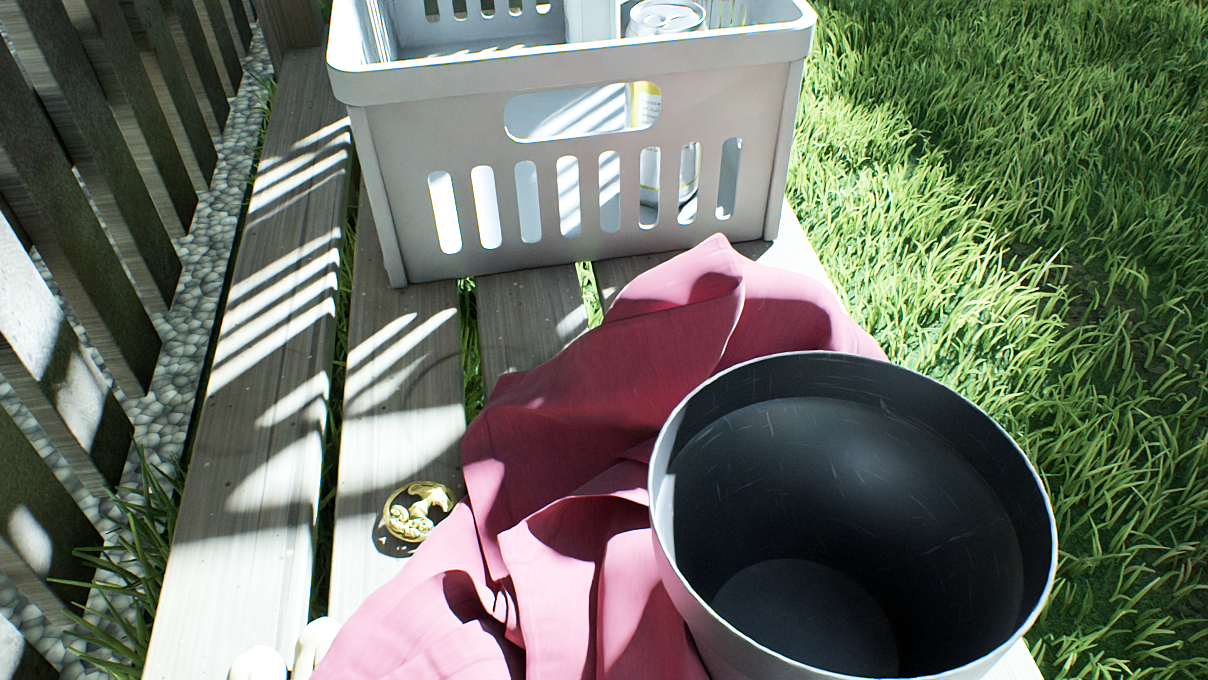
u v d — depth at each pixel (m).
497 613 0.391
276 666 0.390
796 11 0.544
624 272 0.625
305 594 0.452
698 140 0.573
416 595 0.399
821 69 1.319
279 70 0.907
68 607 0.609
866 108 1.199
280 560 0.460
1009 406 0.825
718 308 0.452
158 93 0.929
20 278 0.600
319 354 0.571
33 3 0.662
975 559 0.362
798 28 0.522
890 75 1.308
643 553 0.415
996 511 0.353
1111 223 1.001
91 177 0.745
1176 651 0.656
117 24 0.814
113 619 0.612
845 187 1.100
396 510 0.472
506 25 0.884
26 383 0.604
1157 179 1.065
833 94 1.270
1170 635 0.666
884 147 1.147
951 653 0.353
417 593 0.399
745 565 0.441
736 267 0.465
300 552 0.464
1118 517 0.742
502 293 0.611
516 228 0.598
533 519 0.440
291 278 0.628
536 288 0.614
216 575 0.455
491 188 0.695
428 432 0.521
